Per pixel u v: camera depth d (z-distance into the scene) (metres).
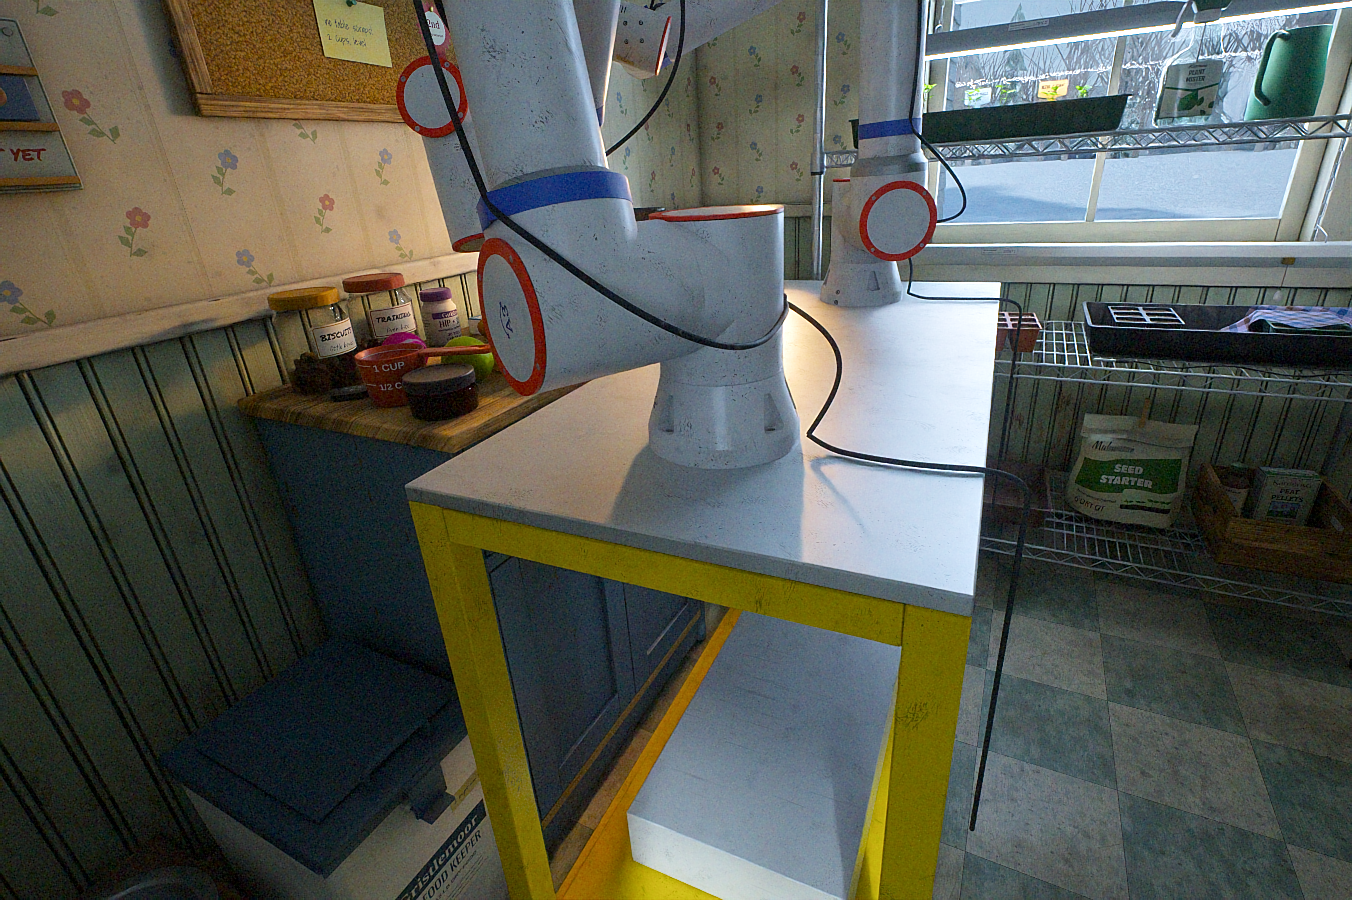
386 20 1.068
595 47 0.637
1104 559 1.519
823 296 1.204
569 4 0.456
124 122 0.789
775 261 0.540
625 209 0.472
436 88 0.674
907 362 0.828
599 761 1.216
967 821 1.112
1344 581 1.368
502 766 0.700
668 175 1.957
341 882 0.717
